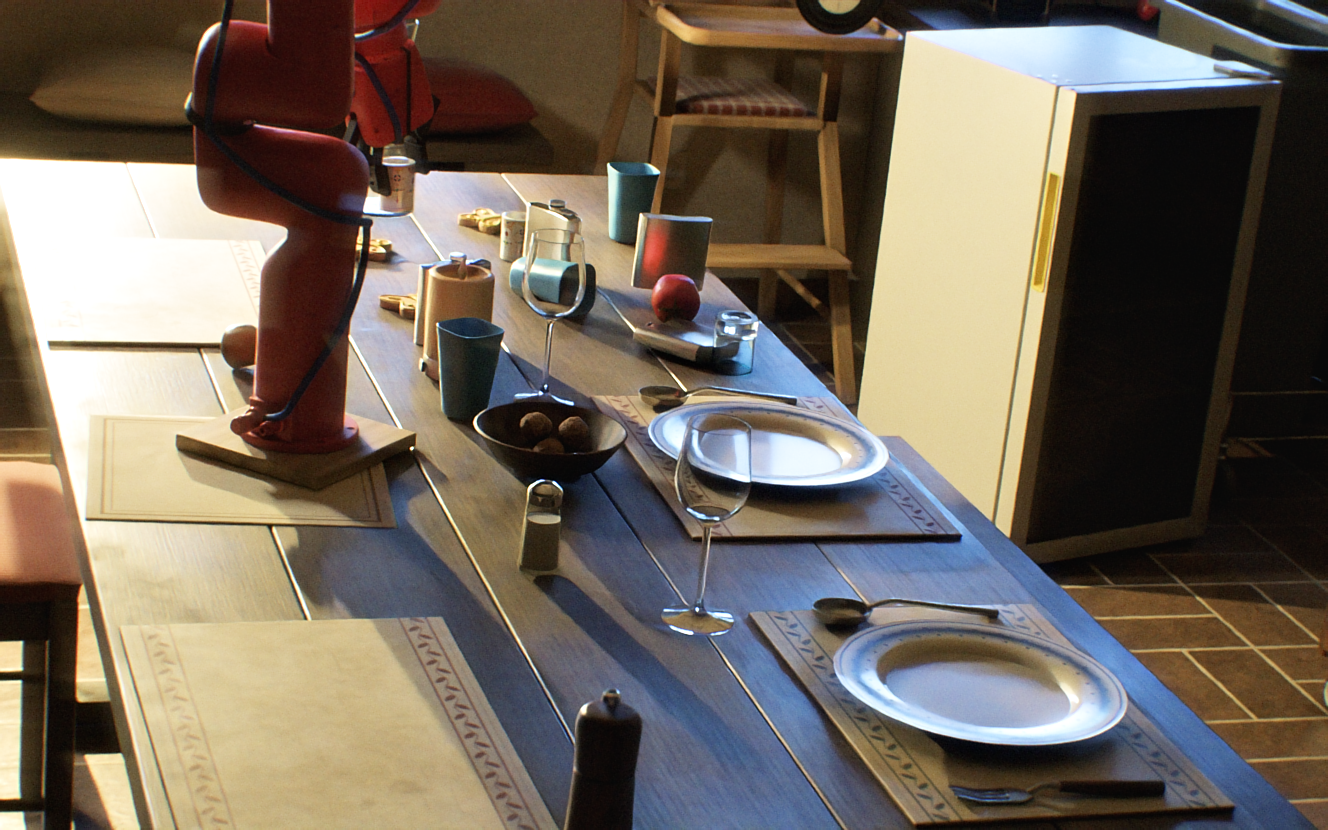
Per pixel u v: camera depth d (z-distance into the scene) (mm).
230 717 2276
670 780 2261
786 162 6094
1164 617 4741
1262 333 5256
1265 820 3013
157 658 2368
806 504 2880
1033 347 4706
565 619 2548
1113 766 2359
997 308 4773
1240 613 4794
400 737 2273
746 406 3096
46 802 3337
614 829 1991
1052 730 2370
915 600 2613
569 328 3385
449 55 5797
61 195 3714
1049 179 4628
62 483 2837
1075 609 3529
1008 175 4714
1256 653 4632
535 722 2338
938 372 4923
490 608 2555
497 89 5528
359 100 3165
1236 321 4954
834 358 5640
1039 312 4684
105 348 3138
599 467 2870
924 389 4961
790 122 5519
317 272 2790
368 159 3214
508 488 2850
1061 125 4591
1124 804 2292
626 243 3772
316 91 2715
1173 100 4686
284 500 2754
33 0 5519
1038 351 4701
